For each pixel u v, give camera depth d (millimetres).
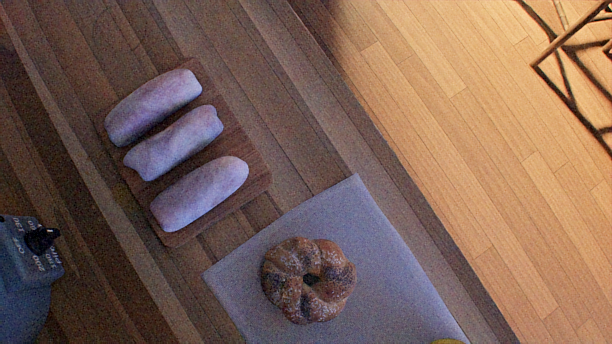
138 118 400
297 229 430
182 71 415
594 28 1435
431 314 420
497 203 1341
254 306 419
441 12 1431
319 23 1419
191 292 421
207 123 403
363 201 434
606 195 1349
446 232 432
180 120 402
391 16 1426
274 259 402
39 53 455
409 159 1358
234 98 449
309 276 425
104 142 429
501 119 1380
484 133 1373
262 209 434
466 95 1390
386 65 1401
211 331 416
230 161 390
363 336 417
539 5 1443
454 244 431
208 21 461
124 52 455
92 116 445
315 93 451
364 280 424
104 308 418
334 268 396
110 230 429
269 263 407
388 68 1399
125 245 427
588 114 1388
